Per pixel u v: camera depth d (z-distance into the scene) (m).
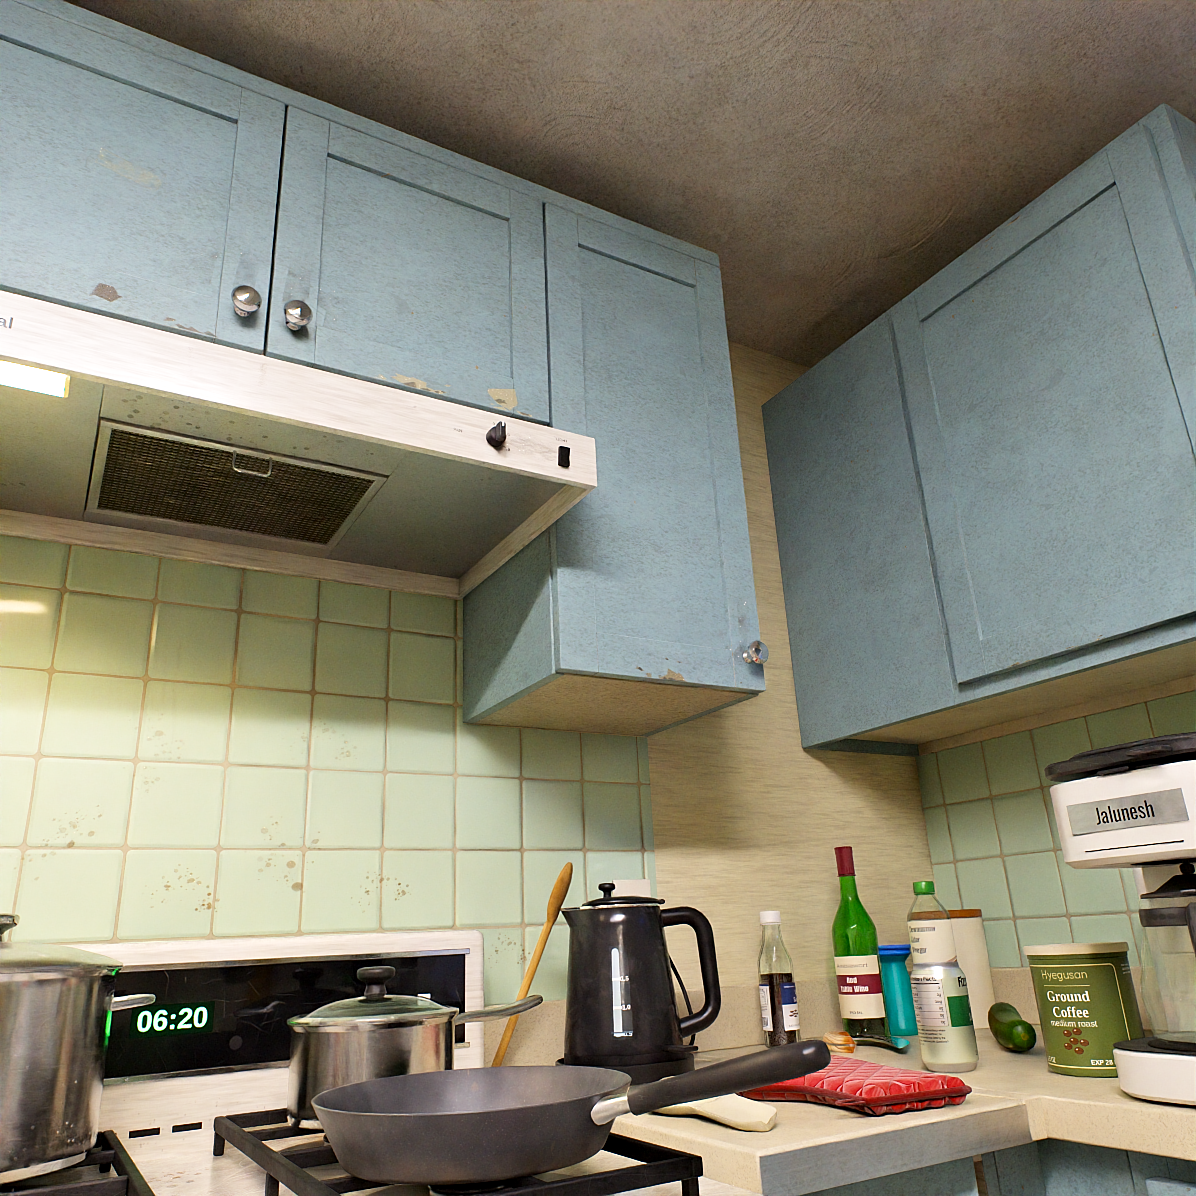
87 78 1.128
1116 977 1.070
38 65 1.102
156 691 1.241
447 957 1.227
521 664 1.289
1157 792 0.904
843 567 1.746
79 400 0.984
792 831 1.708
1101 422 1.325
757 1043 1.510
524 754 1.482
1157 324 1.265
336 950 1.162
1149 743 0.935
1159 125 1.321
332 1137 0.715
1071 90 1.473
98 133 1.113
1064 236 1.417
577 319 1.398
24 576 1.205
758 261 1.812
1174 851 0.885
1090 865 0.960
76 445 1.068
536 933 1.399
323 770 1.318
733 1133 0.845
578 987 1.229
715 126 1.506
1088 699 1.599
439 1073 0.894
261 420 1.037
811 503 1.847
